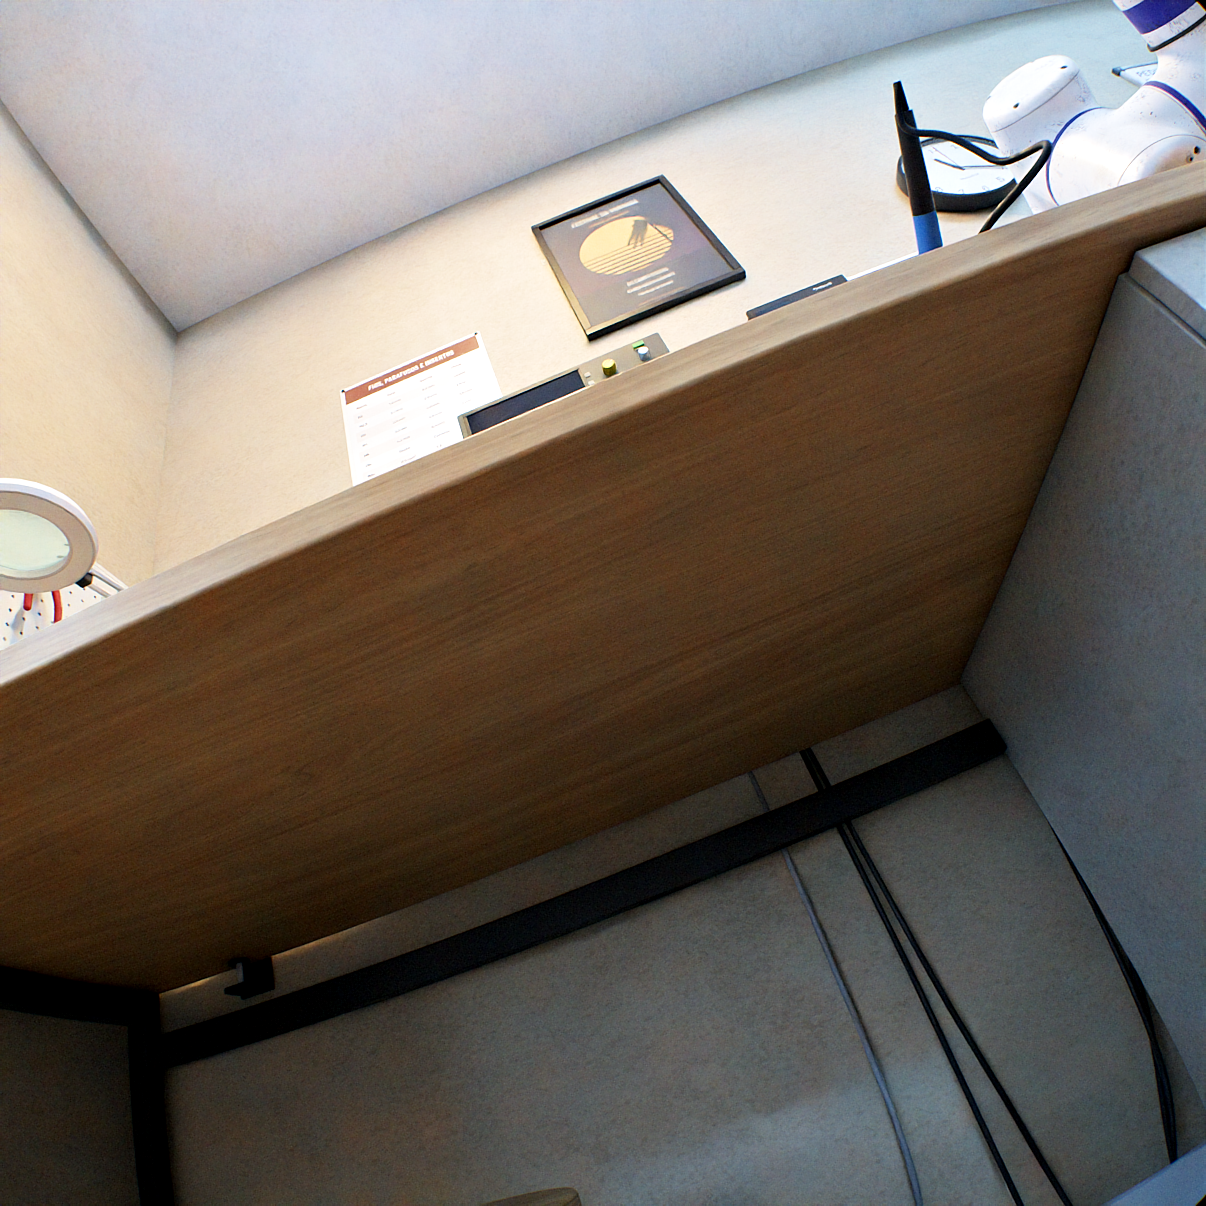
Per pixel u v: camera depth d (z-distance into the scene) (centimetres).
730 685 67.0
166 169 152.2
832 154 154.7
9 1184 59.0
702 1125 71.1
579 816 81.9
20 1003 68.8
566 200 168.7
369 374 150.6
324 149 160.8
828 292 38.3
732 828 82.0
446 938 83.0
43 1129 67.9
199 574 38.5
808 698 75.3
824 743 89.0
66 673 39.1
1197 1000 55.9
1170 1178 39.5
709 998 77.4
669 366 38.1
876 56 175.8
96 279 149.7
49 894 59.2
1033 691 69.2
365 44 146.2
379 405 143.5
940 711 87.5
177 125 146.0
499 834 78.7
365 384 148.3
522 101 166.1
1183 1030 59.2
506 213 172.0
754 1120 70.3
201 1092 83.5
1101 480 48.6
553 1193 43.2
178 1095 83.8
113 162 146.8
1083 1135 61.9
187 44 134.4
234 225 167.3
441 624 46.4
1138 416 42.7
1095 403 46.2
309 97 151.0
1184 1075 61.7
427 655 48.6
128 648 39.2
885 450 46.4
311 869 71.0
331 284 174.6
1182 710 48.2
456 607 45.5
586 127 175.4
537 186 175.6
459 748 60.3
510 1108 76.0
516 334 145.7
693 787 86.1
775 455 43.5
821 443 43.9
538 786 71.6
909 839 80.9
